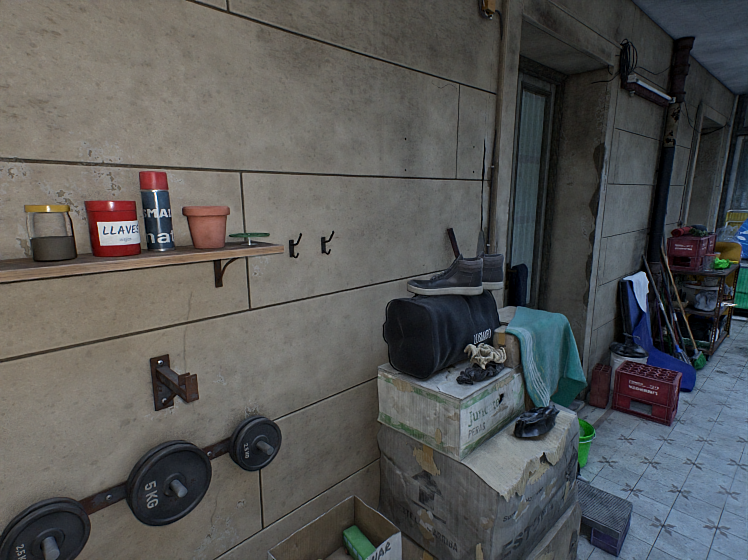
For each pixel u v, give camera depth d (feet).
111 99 3.552
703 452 10.223
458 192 7.070
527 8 7.531
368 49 5.334
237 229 4.455
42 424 3.543
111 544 4.051
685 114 16.199
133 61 3.624
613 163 11.846
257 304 4.741
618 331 14.425
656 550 7.455
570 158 11.595
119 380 3.884
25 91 3.193
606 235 12.305
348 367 5.862
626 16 10.896
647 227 15.028
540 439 5.555
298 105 4.755
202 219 3.745
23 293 3.337
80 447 3.753
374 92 5.498
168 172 3.920
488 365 5.393
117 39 3.530
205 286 4.304
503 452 5.116
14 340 3.342
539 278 12.417
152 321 4.003
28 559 3.386
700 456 10.068
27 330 3.386
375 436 6.464
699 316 17.148
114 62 3.535
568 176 11.694
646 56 12.348
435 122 6.414
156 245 3.655
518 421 5.363
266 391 4.986
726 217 23.263
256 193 4.548
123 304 3.816
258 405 4.938
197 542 4.656
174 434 4.304
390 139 5.812
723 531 7.903
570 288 12.082
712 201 21.836
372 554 4.779
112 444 3.924
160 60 3.760
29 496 3.560
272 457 4.805
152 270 3.941
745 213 22.824
